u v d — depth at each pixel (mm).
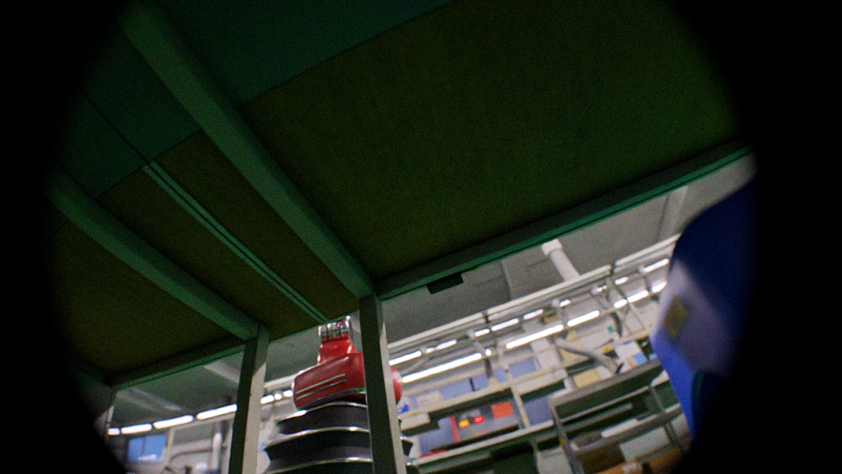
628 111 499
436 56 401
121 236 476
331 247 554
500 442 2417
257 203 512
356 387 968
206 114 365
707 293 187
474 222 624
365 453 841
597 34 405
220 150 440
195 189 474
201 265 586
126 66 337
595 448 1640
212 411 5916
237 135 391
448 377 5874
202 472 6239
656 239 5536
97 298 601
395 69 405
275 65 377
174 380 6391
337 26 359
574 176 582
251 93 395
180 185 464
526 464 2884
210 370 5654
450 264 657
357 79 406
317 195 521
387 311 5680
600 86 462
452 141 492
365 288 650
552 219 635
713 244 185
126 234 486
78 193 418
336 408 900
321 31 360
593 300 5753
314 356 6419
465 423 5157
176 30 323
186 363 759
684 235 207
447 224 616
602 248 5446
